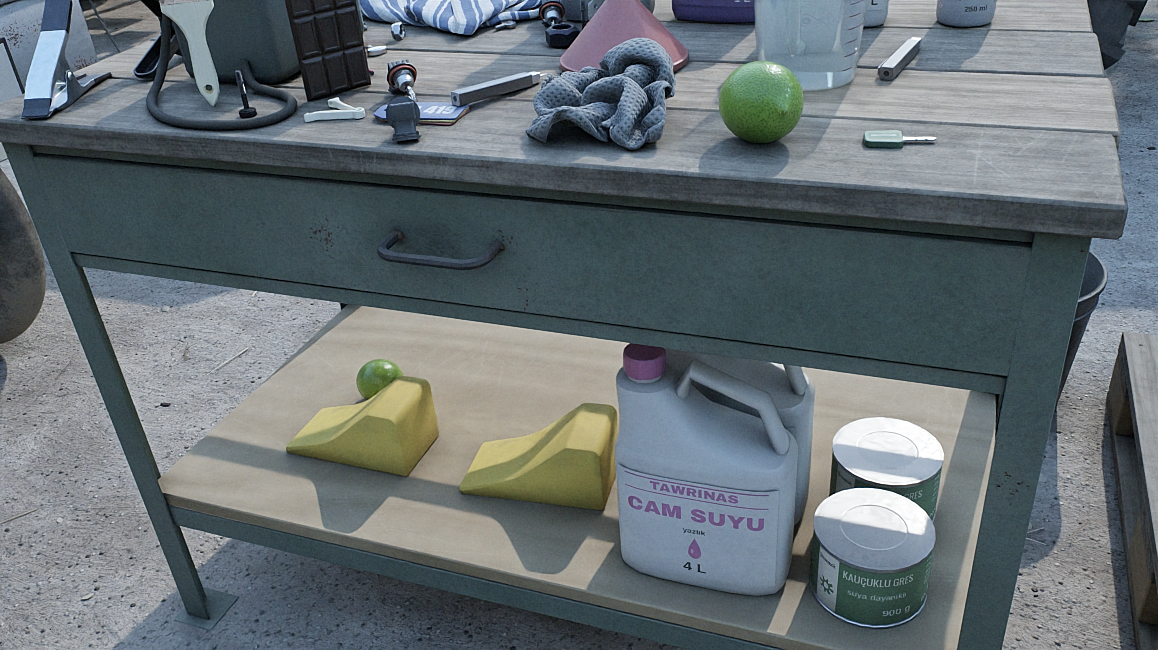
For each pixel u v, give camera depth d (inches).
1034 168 30.53
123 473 71.93
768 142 33.26
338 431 55.18
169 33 43.30
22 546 66.04
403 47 47.43
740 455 41.61
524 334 65.73
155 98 42.47
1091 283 67.25
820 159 32.32
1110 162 30.50
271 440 57.75
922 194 29.80
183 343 87.19
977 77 38.01
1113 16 105.29
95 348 49.35
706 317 35.67
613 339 37.86
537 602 47.60
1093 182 29.39
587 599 46.28
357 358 64.68
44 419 78.54
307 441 55.91
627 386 42.20
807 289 33.66
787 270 33.55
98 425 77.31
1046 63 38.77
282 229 40.79
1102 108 34.38
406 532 50.28
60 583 62.82
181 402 79.22
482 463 53.45
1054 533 60.35
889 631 42.80
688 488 42.51
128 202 43.19
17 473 72.84
